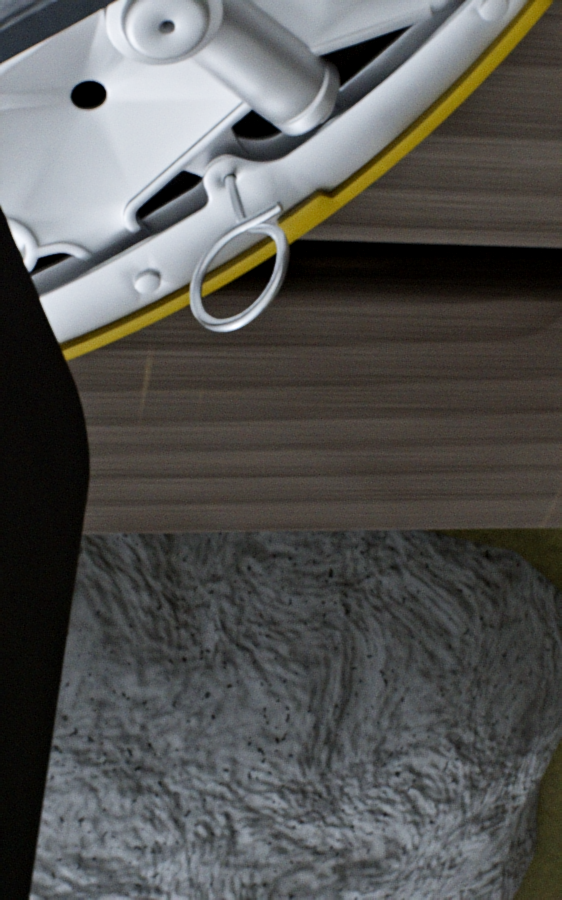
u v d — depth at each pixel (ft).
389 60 0.778
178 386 0.941
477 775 4.320
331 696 3.999
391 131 0.790
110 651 3.787
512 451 1.038
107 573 3.806
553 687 4.444
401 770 4.150
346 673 4.013
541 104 0.829
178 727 3.850
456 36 0.752
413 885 4.438
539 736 4.457
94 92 0.777
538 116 0.834
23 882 0.249
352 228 0.871
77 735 3.777
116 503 1.011
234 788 3.948
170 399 0.948
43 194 0.788
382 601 4.060
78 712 3.772
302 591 3.950
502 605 4.248
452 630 4.154
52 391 0.305
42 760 0.266
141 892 3.949
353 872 4.214
